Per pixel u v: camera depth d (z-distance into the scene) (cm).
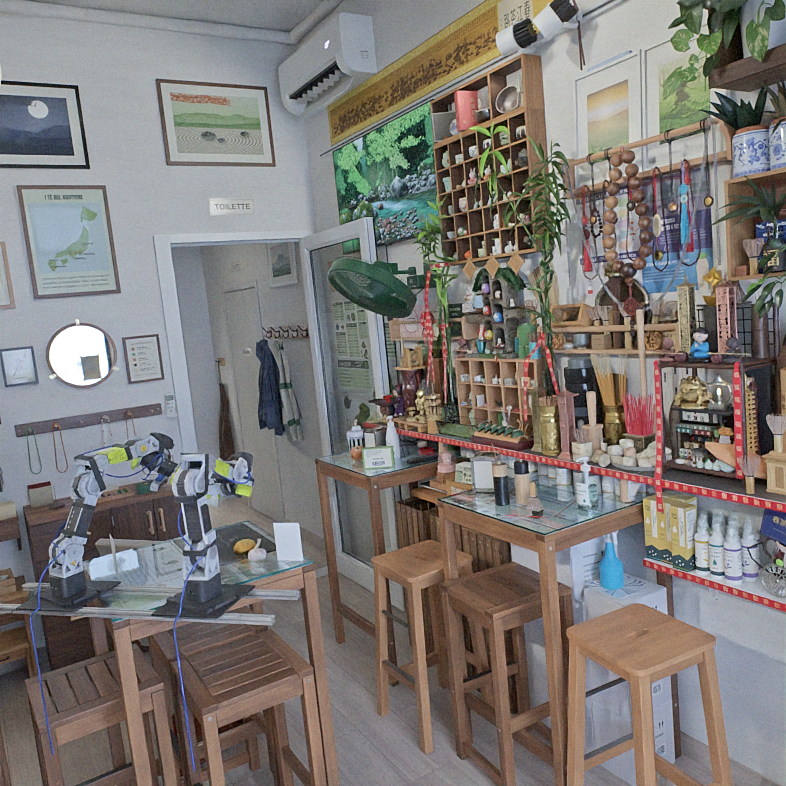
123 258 419.6
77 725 210.5
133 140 418.9
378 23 382.4
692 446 236.4
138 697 200.6
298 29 447.2
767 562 234.8
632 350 258.7
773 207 206.7
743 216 217.9
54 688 226.5
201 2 405.9
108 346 416.8
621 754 263.8
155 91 423.8
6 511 373.1
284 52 464.1
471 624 306.2
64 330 404.1
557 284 297.7
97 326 412.3
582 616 270.4
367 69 386.5
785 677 235.4
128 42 414.5
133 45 416.0
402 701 331.8
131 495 398.4
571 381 273.3
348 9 406.2
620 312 270.5
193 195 438.8
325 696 231.7
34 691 225.8
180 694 234.3
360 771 284.8
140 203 422.9
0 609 208.7
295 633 413.0
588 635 225.7
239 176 453.1
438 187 341.5
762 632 240.1
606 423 262.8
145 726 252.7
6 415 392.5
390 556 313.4
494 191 309.0
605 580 264.0
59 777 208.1
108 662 240.6
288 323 547.6
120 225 417.7
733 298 215.3
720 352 217.6
